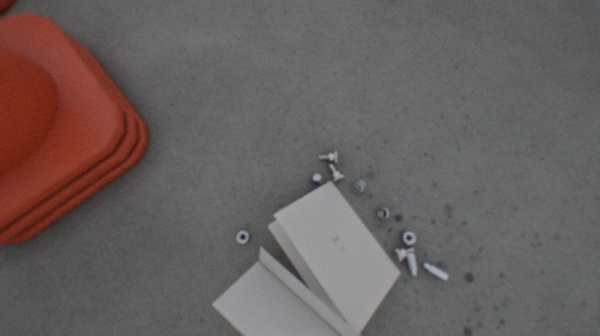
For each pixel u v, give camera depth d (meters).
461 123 0.438
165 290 0.375
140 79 0.456
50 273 0.380
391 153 0.425
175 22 0.485
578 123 0.439
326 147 0.428
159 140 0.430
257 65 0.464
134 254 0.387
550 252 0.389
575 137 0.433
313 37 0.478
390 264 0.380
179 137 0.431
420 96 0.450
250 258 0.386
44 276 0.379
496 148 0.428
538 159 0.424
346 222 0.382
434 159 0.423
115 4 0.494
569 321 0.368
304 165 0.420
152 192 0.409
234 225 0.397
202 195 0.408
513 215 0.402
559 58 0.469
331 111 0.443
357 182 0.394
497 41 0.477
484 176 0.417
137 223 0.398
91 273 0.380
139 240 0.392
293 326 0.313
